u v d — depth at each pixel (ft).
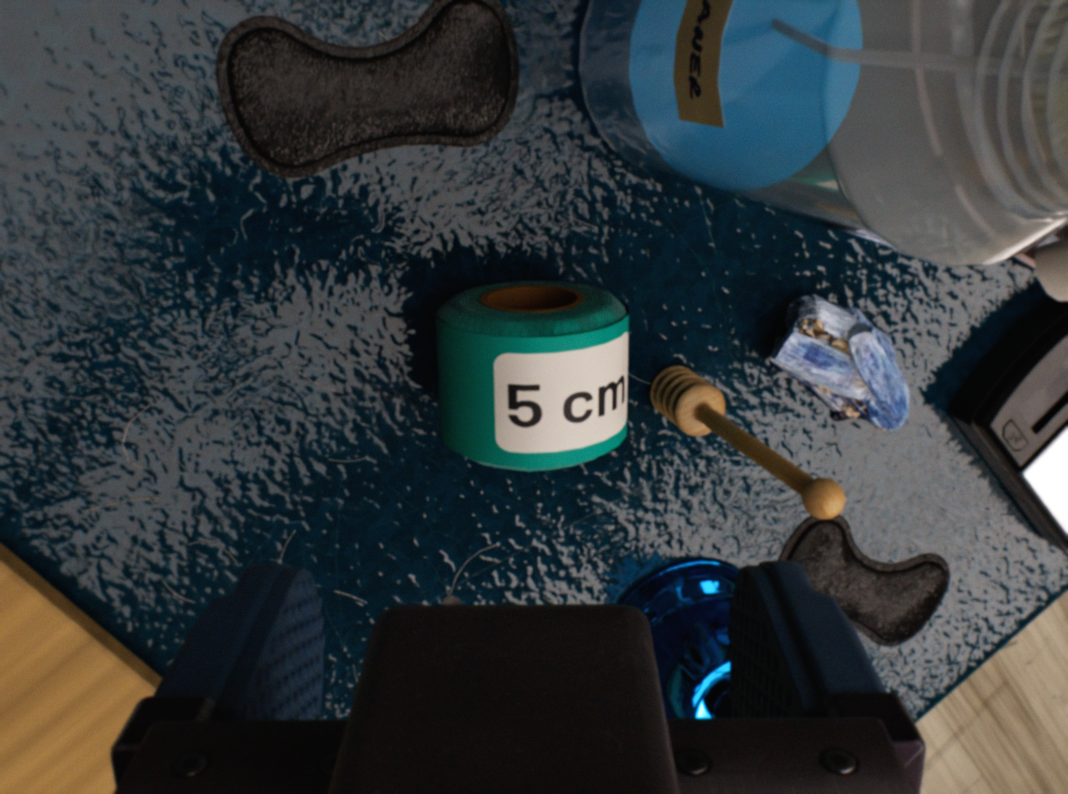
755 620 0.572
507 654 0.349
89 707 1.137
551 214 1.177
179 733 0.420
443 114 1.087
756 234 1.269
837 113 0.684
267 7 1.018
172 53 1.004
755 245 1.273
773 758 0.403
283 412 1.150
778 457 1.061
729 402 1.333
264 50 1.015
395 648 0.353
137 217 1.040
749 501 1.392
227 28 1.013
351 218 1.108
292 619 0.572
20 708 1.112
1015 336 1.425
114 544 1.136
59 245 1.025
